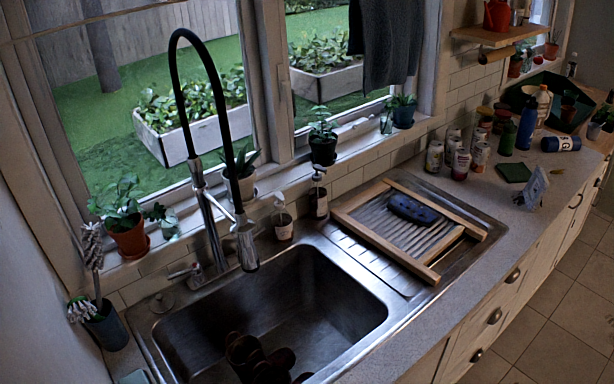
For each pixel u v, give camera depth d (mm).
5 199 645
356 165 1409
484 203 1333
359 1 486
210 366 1207
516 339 1823
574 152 1584
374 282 1080
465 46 1527
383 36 530
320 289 1295
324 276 1238
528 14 1529
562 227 1665
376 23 521
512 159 1562
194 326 1100
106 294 984
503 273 1061
